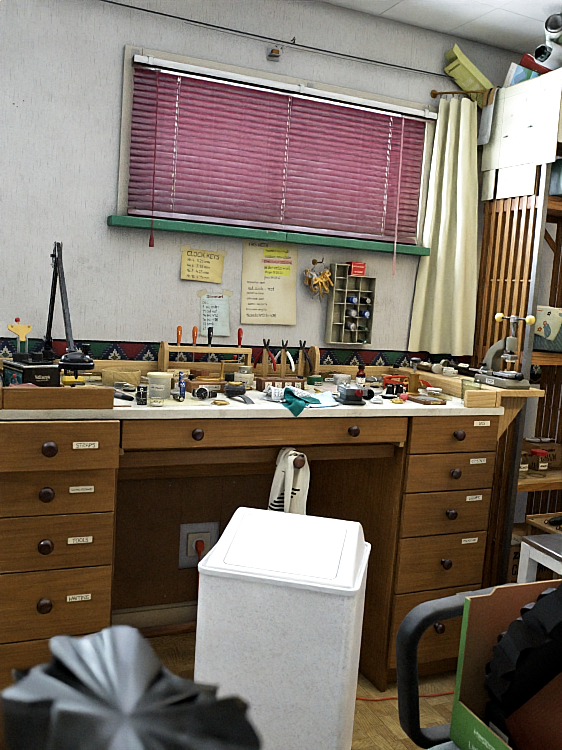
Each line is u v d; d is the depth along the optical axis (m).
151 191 2.307
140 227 2.296
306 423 1.968
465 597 1.172
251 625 1.537
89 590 1.785
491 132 2.695
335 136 2.540
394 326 2.798
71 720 0.285
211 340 2.405
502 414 2.233
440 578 2.231
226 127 2.375
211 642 1.562
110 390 1.732
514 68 2.639
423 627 1.199
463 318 2.734
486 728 1.111
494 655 1.125
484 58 2.797
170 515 2.514
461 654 1.177
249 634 1.540
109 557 1.794
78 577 1.769
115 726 0.307
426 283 2.785
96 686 0.332
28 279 2.236
